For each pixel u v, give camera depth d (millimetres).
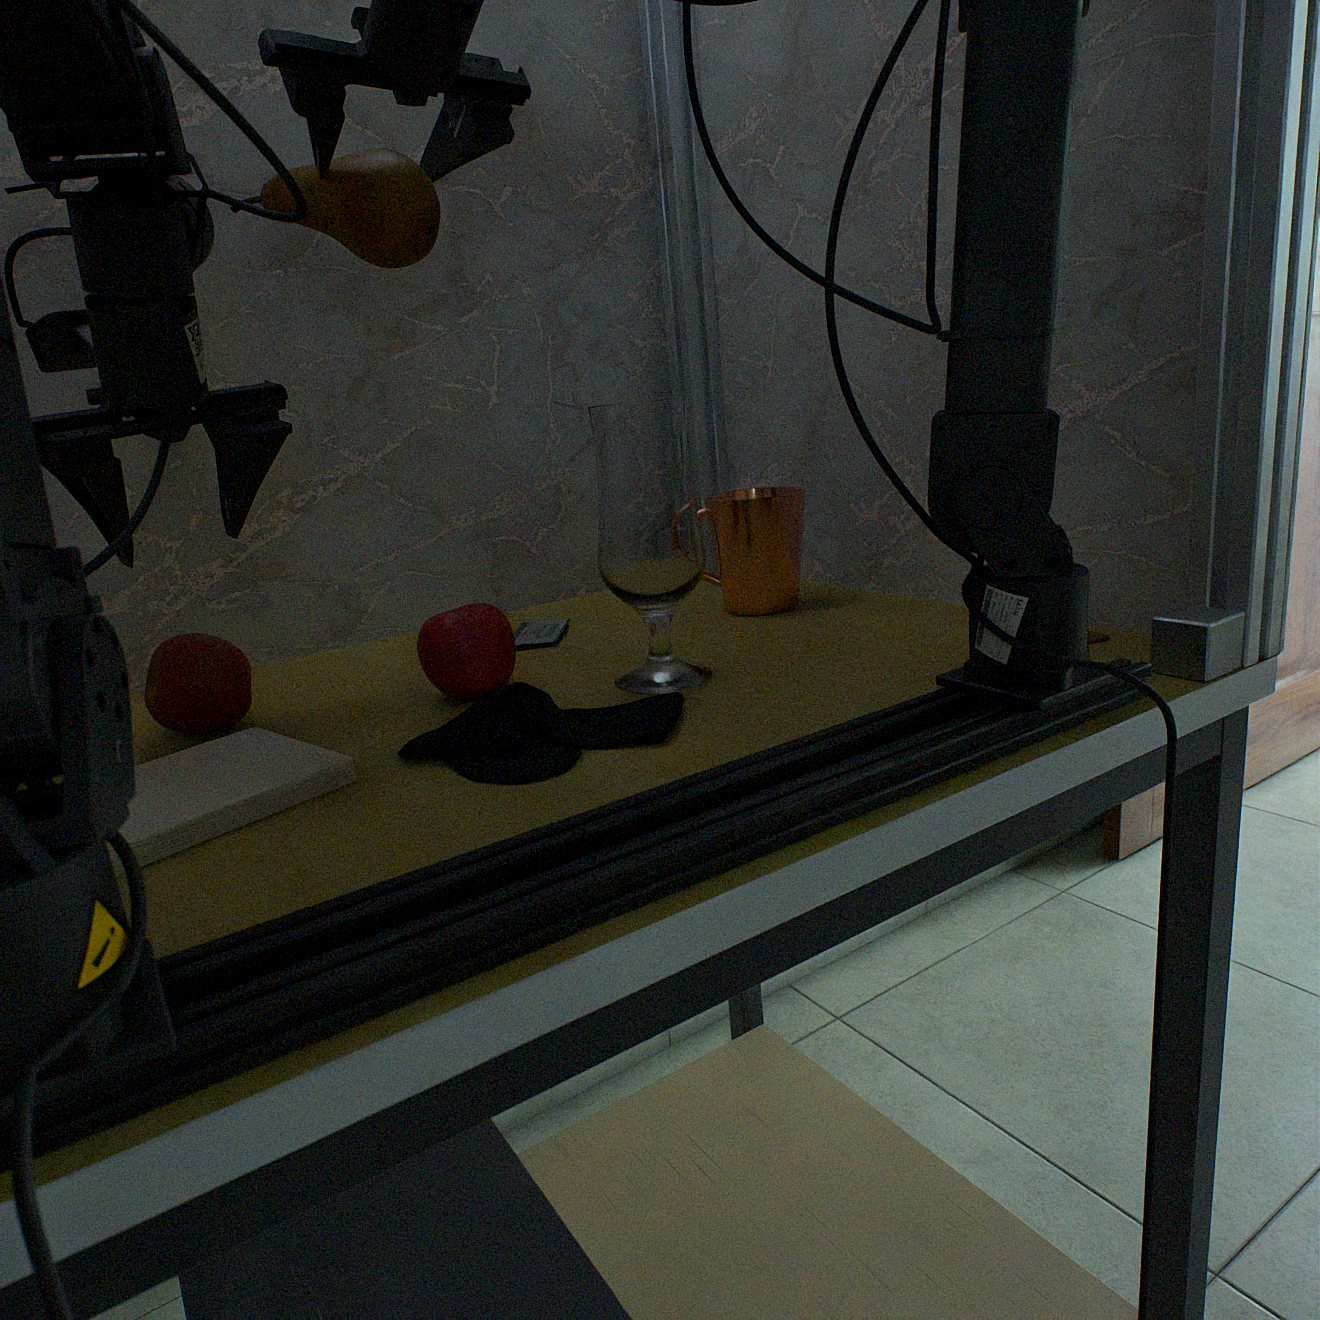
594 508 1001
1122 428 656
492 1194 770
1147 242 615
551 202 917
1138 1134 1272
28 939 264
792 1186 962
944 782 467
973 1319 809
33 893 264
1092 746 509
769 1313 833
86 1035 273
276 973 322
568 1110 1418
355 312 839
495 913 346
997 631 501
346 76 566
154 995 305
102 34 367
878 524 869
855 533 896
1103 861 1961
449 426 902
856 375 851
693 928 379
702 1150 1019
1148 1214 541
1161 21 579
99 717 282
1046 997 1562
